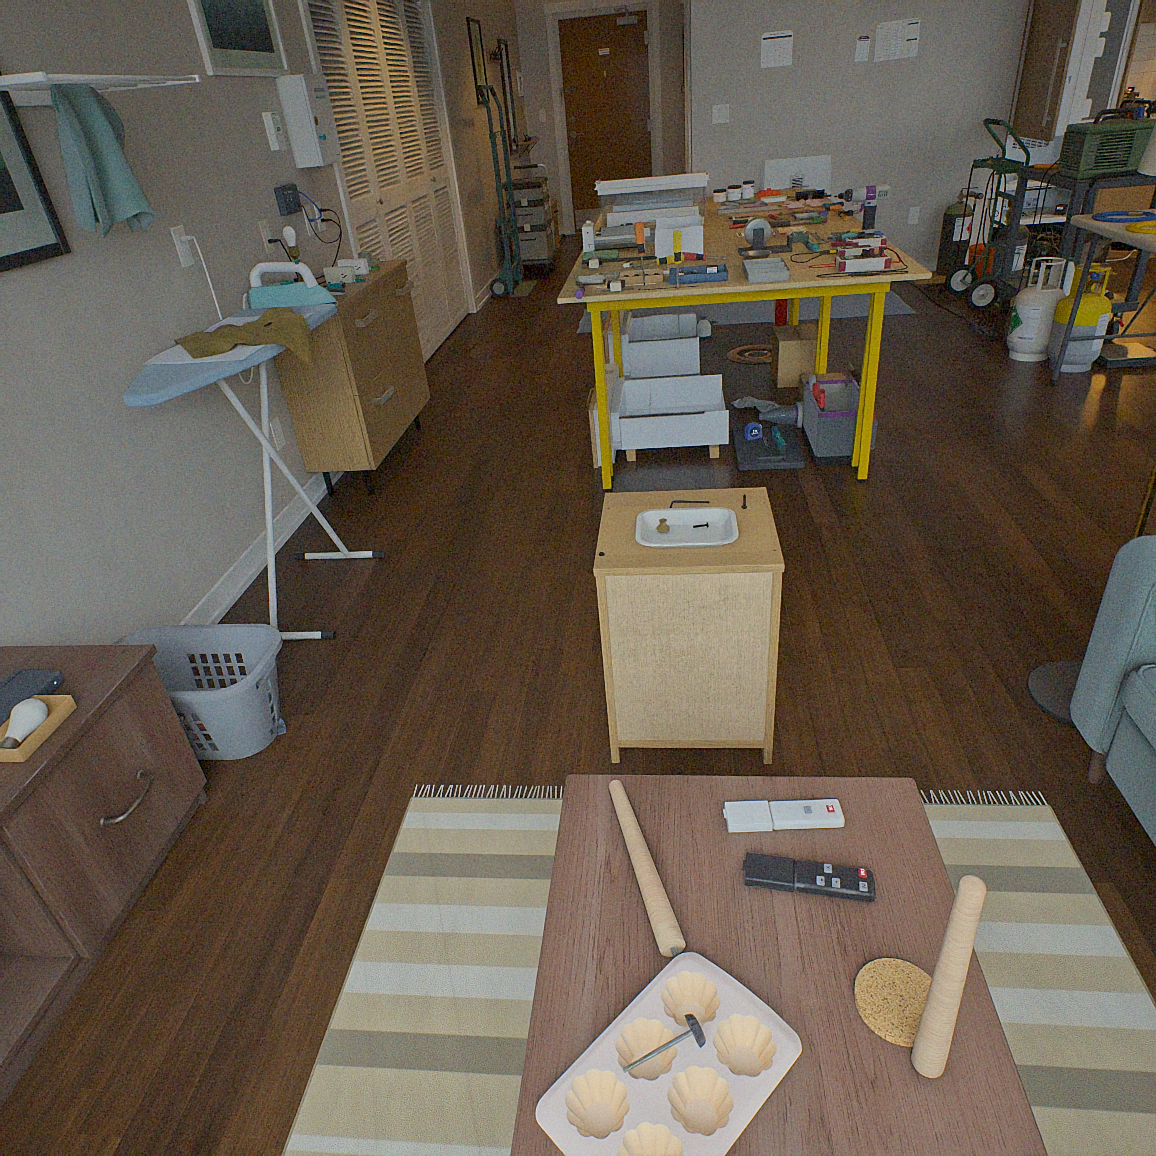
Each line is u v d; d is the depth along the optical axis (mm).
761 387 4182
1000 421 3528
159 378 1972
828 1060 907
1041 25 5141
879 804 1213
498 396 4426
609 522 1832
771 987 985
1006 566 2535
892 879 1100
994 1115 847
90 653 1712
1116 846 1624
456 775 1952
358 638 2499
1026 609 2332
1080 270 3785
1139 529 1743
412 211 4908
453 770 1968
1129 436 3281
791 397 4015
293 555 3014
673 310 5750
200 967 1566
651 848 1178
